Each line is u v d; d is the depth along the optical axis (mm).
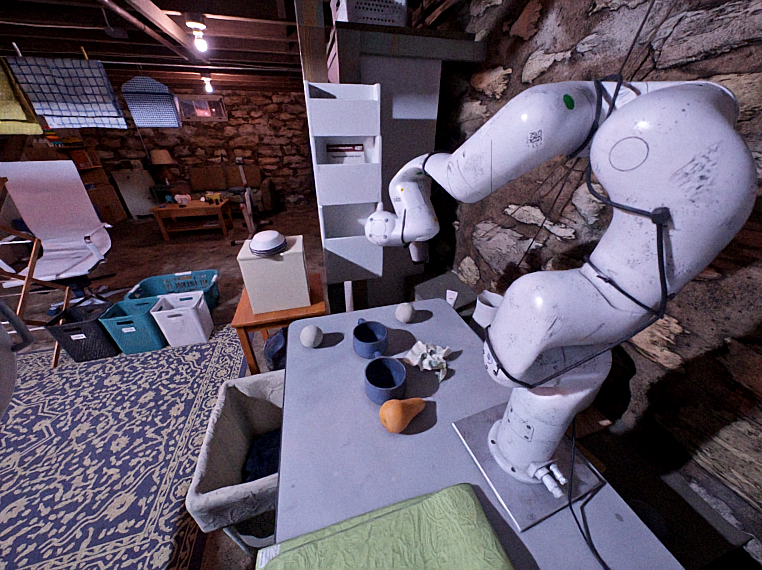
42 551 961
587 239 822
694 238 222
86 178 4318
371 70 1103
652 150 204
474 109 1236
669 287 261
